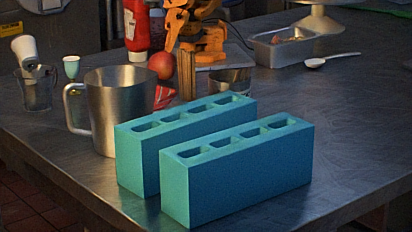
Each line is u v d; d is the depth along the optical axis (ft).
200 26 5.808
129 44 5.989
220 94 4.383
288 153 3.896
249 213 3.782
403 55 6.167
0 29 9.875
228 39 6.609
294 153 3.924
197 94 5.354
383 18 7.272
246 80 4.800
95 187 4.057
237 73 4.729
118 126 3.961
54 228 9.314
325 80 5.602
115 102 4.226
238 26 7.001
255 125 3.953
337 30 6.749
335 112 5.014
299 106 5.121
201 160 3.571
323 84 5.522
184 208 3.621
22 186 10.370
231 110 4.169
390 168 4.223
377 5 7.763
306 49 5.971
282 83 5.548
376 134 4.669
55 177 4.345
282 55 5.816
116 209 3.840
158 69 5.509
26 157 4.627
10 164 5.672
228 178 3.687
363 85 5.497
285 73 5.755
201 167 3.556
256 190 3.836
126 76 4.564
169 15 5.538
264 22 7.126
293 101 5.208
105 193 3.993
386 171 4.189
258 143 3.745
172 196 3.686
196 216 3.636
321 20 6.781
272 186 3.900
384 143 4.541
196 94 5.354
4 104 5.222
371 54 6.191
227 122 4.176
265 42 6.023
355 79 5.619
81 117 4.982
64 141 4.624
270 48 5.760
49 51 10.467
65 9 10.424
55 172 4.326
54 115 5.020
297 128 3.910
